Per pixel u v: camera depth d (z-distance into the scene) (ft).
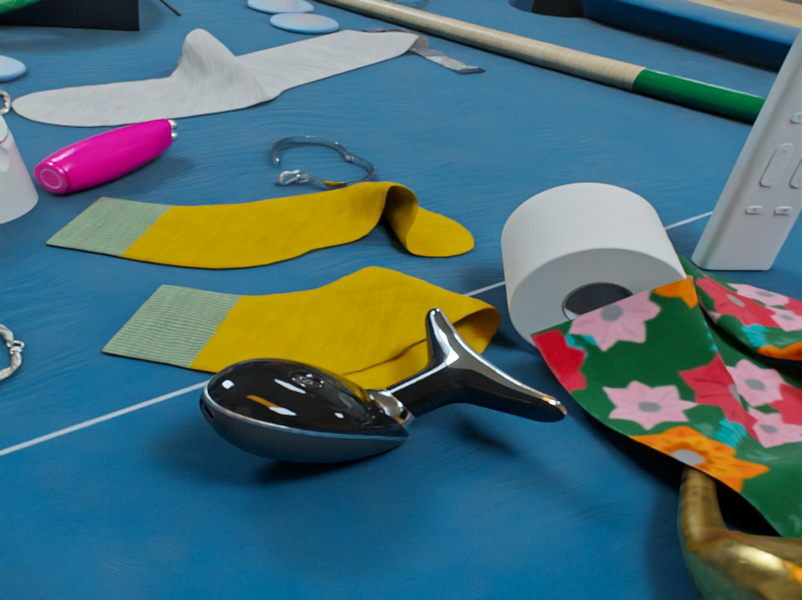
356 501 1.101
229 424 1.021
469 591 1.002
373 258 1.634
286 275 1.550
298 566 1.007
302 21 2.866
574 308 1.409
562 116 2.415
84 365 1.277
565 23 3.278
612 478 1.186
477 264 1.656
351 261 1.616
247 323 1.395
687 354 1.314
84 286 1.454
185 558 1.002
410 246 1.663
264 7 2.973
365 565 1.018
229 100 2.220
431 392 1.171
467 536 1.071
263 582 0.984
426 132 2.212
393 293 1.467
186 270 1.530
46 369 1.261
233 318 1.403
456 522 1.088
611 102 2.556
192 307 1.415
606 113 2.470
